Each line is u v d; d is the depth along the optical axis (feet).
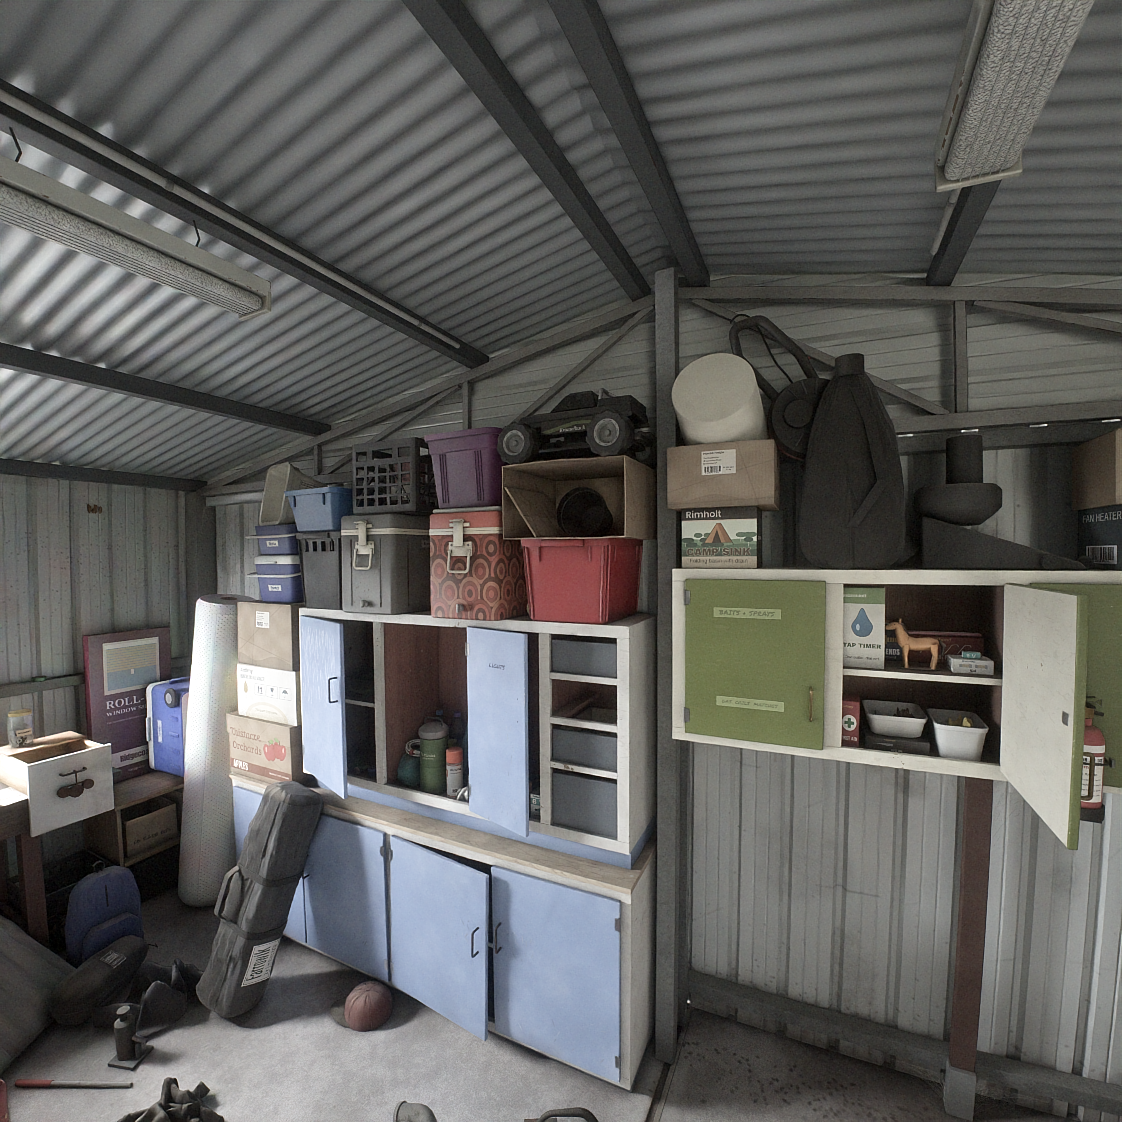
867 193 4.685
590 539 5.851
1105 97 3.223
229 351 6.907
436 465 6.934
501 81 3.694
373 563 7.068
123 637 9.738
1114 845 5.169
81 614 9.525
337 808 7.514
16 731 7.689
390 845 7.059
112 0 2.885
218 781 8.896
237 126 3.862
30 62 3.125
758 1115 5.594
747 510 5.551
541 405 7.578
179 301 5.735
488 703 6.359
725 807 6.887
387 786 7.314
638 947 5.936
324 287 5.530
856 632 5.162
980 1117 5.410
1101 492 4.400
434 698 8.406
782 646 5.216
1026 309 5.148
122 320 5.835
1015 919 5.543
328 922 7.632
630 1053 5.716
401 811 7.408
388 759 7.486
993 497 4.766
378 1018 6.783
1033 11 1.940
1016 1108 5.471
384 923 7.146
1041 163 3.916
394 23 3.404
